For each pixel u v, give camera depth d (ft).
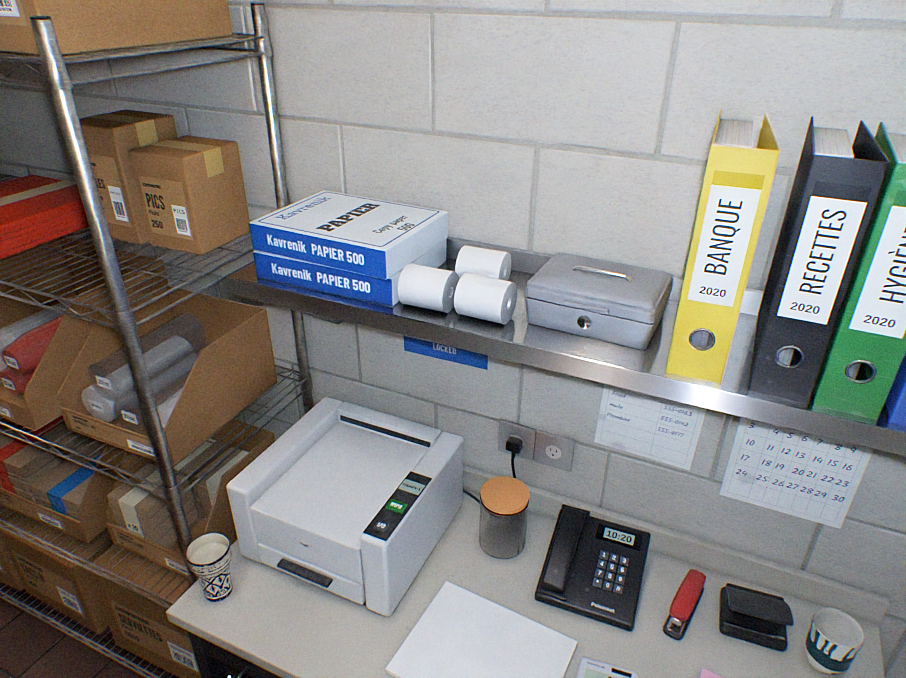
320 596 4.200
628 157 3.484
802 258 2.544
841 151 2.577
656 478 4.334
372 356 4.930
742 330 3.365
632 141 3.428
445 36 3.595
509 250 3.966
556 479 4.708
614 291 3.170
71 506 5.312
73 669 6.346
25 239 4.245
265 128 4.396
